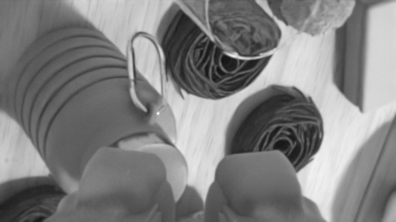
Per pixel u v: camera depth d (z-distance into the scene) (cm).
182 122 61.0
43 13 51.6
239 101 62.5
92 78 47.8
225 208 17.5
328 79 65.7
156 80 58.1
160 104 47.9
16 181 56.7
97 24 53.8
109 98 46.5
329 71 65.4
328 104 67.1
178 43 55.7
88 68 48.6
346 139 70.1
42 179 57.6
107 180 17.2
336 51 64.7
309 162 68.8
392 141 73.0
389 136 72.7
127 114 46.8
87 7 52.8
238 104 62.6
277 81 63.3
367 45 61.9
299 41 62.4
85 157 46.3
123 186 17.1
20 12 50.9
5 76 52.5
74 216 17.2
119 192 17.1
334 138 69.3
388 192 76.2
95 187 17.2
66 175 47.4
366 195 75.1
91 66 48.7
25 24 51.4
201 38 55.8
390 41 62.7
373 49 62.3
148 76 57.6
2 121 54.0
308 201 18.1
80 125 46.2
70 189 48.1
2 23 50.7
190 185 64.3
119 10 54.0
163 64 48.8
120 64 49.6
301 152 65.4
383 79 64.4
